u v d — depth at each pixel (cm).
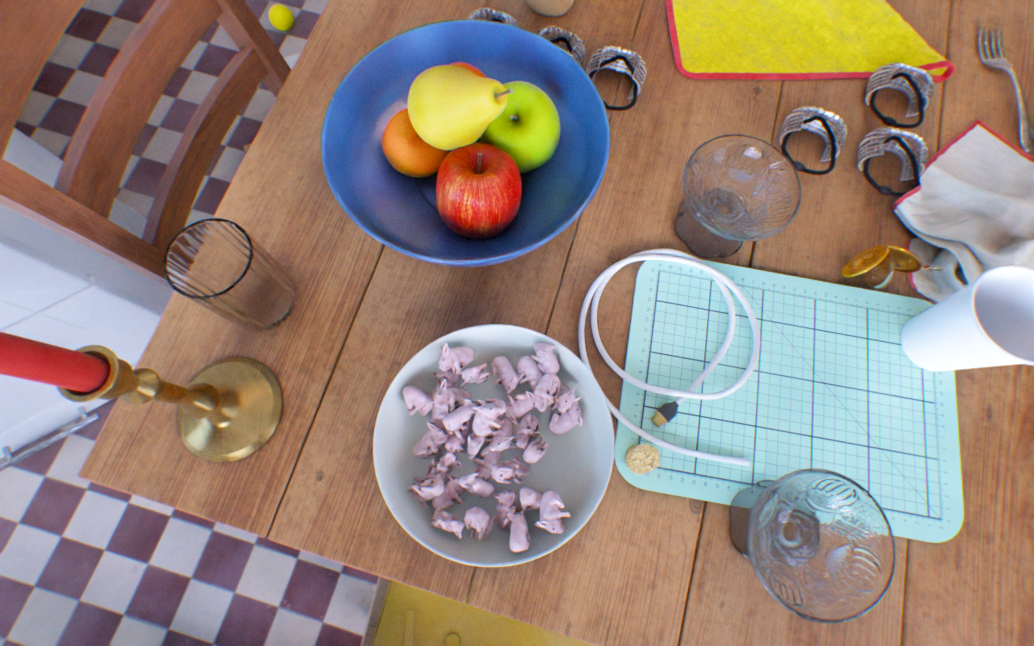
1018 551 43.2
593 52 56.6
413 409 42.6
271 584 108.3
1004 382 47.3
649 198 51.6
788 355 47.0
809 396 46.0
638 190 51.9
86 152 51.6
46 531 110.0
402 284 48.3
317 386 45.3
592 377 42.3
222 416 42.0
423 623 65.0
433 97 39.9
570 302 48.3
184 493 42.5
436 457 43.6
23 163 87.6
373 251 49.1
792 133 54.4
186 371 45.4
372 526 42.2
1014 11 60.0
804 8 58.3
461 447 42.8
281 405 44.4
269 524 42.1
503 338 44.7
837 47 57.4
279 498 42.7
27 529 110.0
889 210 52.1
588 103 47.2
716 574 42.0
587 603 41.1
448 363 42.4
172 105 141.3
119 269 97.6
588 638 40.4
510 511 40.4
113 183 55.2
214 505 42.3
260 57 69.6
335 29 56.5
